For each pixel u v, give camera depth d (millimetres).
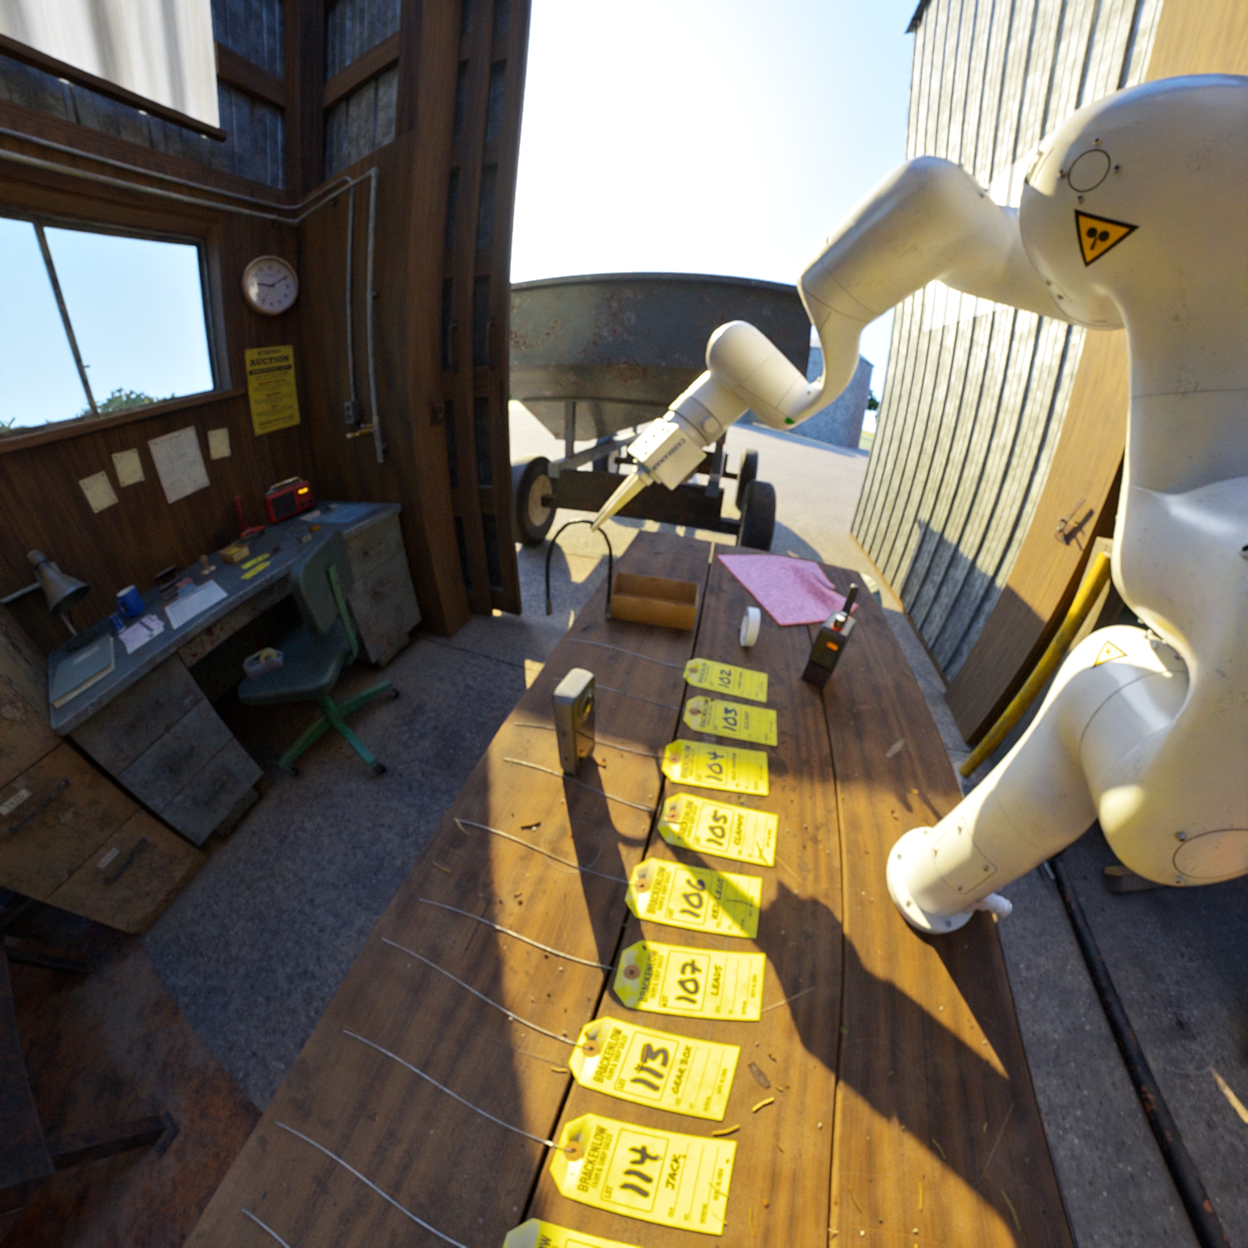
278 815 913
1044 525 982
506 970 210
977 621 1512
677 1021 182
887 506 2880
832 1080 124
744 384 359
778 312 1414
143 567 745
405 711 1451
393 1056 128
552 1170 82
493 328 1271
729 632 628
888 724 452
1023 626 1098
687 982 210
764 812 352
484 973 205
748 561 872
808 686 520
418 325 1102
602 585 738
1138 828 60
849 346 250
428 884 262
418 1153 76
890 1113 91
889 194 114
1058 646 796
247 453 1126
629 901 273
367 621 1444
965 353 1484
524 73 540
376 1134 78
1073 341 658
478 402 1516
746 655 578
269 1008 405
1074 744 128
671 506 2520
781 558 883
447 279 1116
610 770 395
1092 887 588
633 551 883
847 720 461
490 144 753
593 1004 194
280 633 1102
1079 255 52
